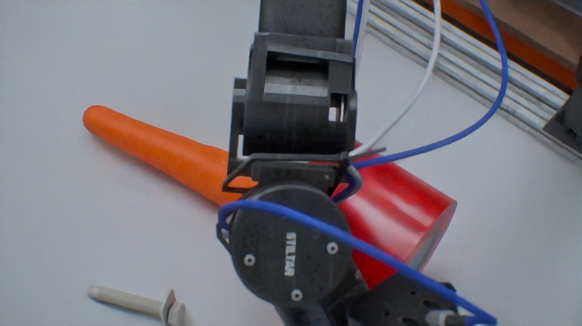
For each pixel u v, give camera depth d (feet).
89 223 2.235
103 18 2.755
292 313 1.501
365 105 2.608
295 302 1.284
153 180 2.346
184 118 2.505
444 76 2.696
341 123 1.464
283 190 1.275
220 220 1.382
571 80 4.535
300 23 1.486
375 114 2.587
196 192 2.333
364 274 1.783
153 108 2.520
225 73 2.643
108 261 2.165
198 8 2.829
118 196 2.300
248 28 2.788
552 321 2.170
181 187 2.339
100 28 2.723
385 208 1.817
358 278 1.533
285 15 1.486
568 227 2.372
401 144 2.517
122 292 2.065
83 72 2.590
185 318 2.080
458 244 2.300
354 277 1.521
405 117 2.591
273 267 1.280
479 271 2.249
